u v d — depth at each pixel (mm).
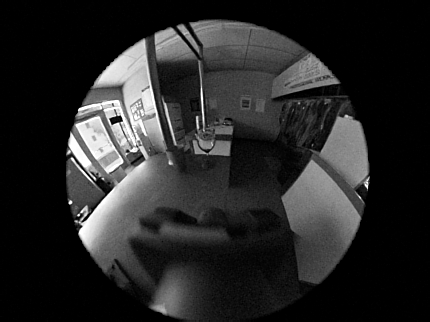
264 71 1368
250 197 1196
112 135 1306
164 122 247
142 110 1494
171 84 2078
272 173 1618
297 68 536
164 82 1859
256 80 1698
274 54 589
